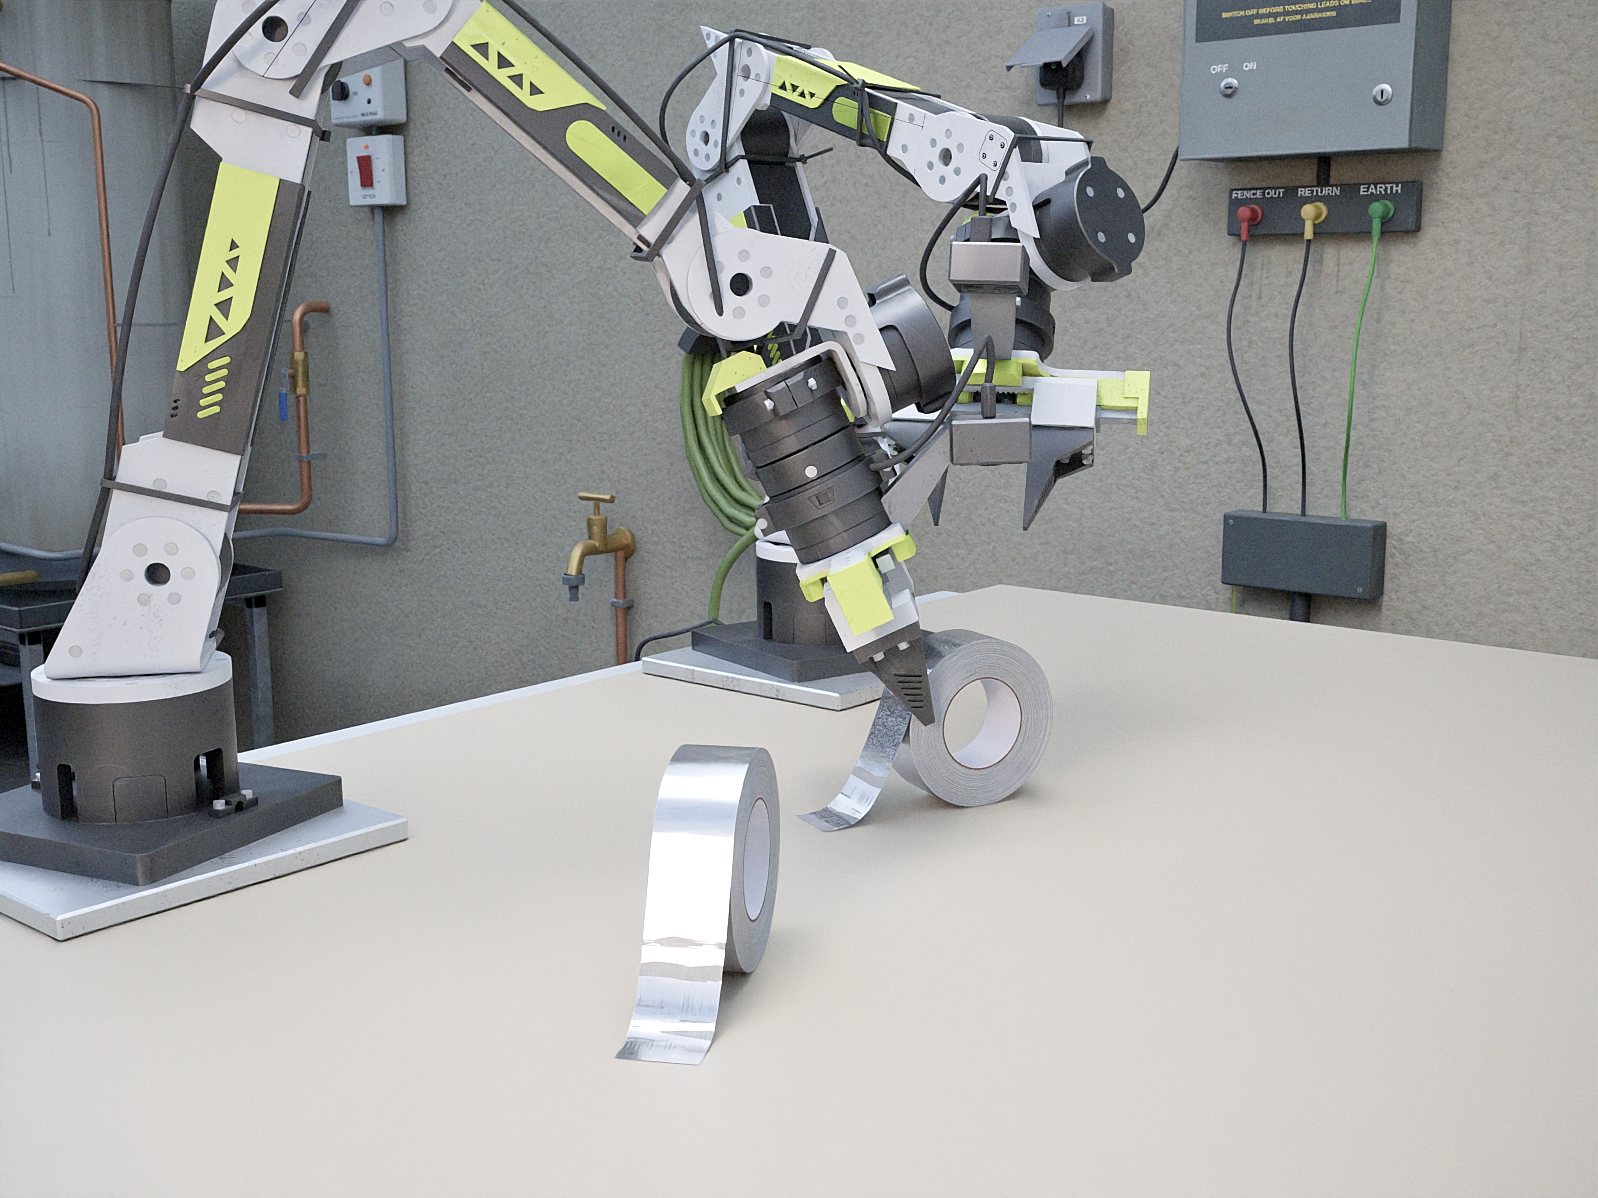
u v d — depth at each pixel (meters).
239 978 0.725
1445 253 1.973
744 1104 0.611
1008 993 0.705
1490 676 1.263
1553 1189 0.551
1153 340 2.222
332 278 3.301
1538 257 1.910
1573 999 0.696
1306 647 1.366
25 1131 0.595
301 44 0.812
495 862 0.869
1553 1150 0.576
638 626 2.902
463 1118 0.602
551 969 0.733
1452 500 2.008
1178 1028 0.672
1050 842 0.895
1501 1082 0.625
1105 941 0.760
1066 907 0.802
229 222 0.819
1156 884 0.832
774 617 1.258
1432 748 1.070
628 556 2.884
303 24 0.811
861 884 0.834
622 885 0.835
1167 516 2.245
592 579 2.958
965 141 1.079
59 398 3.158
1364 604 2.093
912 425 1.060
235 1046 0.661
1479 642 2.011
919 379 0.909
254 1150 0.581
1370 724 1.129
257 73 0.810
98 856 0.809
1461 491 2.000
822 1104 0.611
